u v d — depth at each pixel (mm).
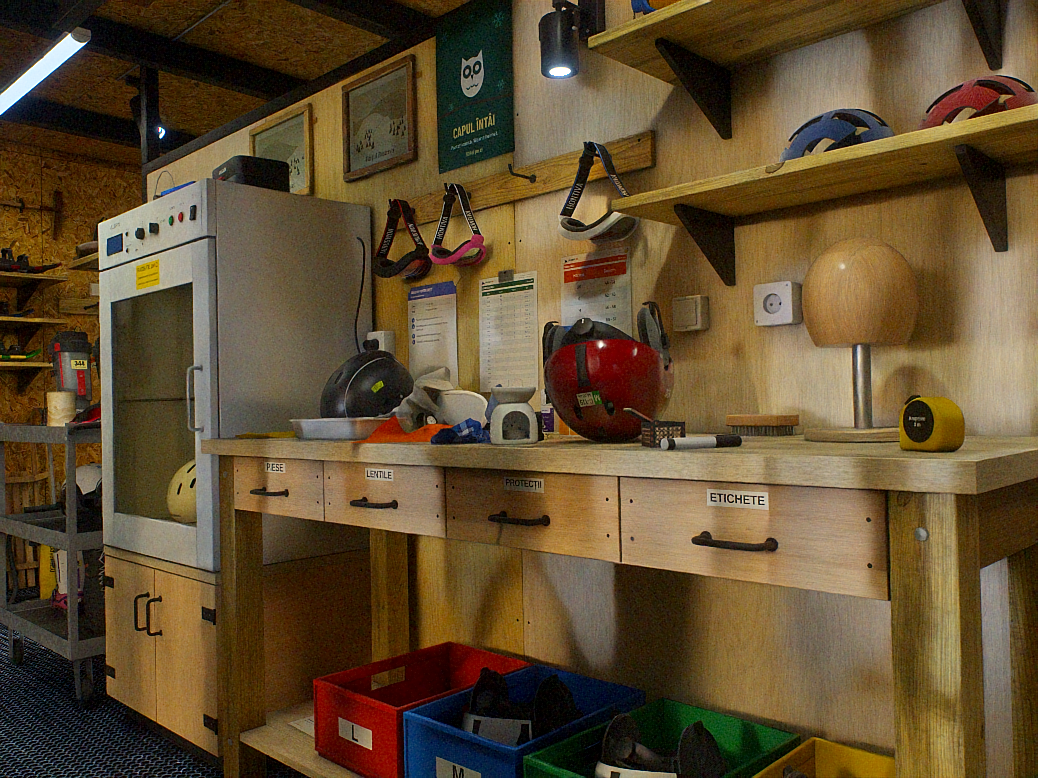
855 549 1023
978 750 975
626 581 1966
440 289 2405
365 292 2592
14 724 2725
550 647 2129
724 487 1145
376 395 2105
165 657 2441
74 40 3325
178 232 2359
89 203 5358
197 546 2289
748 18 1531
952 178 1477
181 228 2346
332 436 1860
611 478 1277
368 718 1794
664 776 1400
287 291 2405
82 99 4401
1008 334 1419
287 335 2401
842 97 1611
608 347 1401
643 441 1331
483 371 2284
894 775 1432
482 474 1470
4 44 3749
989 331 1438
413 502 1600
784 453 1084
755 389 1738
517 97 2199
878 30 1564
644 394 1419
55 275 5209
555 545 1355
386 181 2582
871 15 1530
